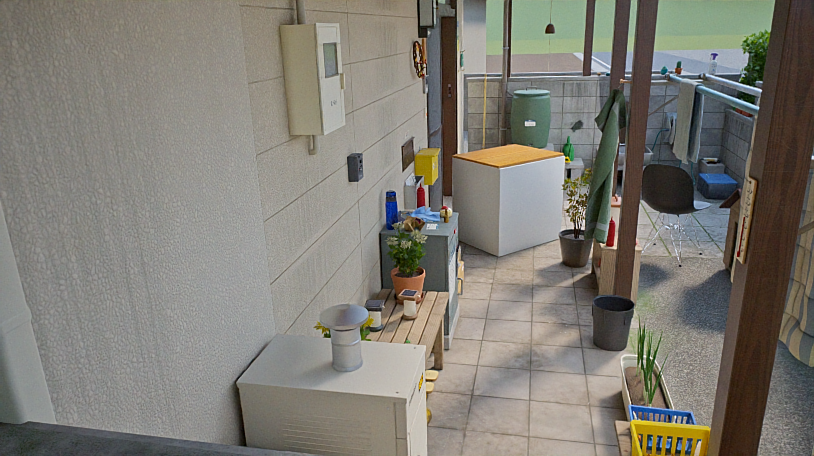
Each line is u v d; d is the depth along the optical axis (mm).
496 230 5059
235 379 1862
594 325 3615
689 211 4669
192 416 1629
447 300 3377
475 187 5175
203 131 1632
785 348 3541
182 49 1523
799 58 1352
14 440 963
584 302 4216
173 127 1497
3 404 996
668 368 3378
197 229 1620
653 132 7449
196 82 1590
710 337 3692
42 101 1098
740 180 6600
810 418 2917
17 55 1041
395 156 3885
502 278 4664
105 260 1275
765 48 6340
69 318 1181
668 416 2797
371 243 3381
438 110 5651
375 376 1811
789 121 1396
